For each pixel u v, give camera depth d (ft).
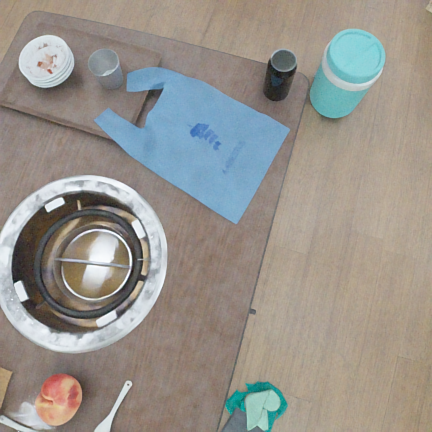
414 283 4.843
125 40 2.955
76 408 2.199
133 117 2.773
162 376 2.387
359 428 4.441
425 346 4.659
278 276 4.862
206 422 2.324
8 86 2.823
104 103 2.814
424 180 5.166
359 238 4.979
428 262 4.905
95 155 2.731
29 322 2.453
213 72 2.888
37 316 2.540
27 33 2.981
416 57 5.625
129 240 2.967
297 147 5.278
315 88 5.046
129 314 2.466
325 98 4.941
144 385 2.374
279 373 4.594
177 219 2.622
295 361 4.626
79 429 2.309
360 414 4.479
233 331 2.449
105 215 2.793
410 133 5.328
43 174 2.698
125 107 2.807
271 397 4.508
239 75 2.882
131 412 2.336
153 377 2.385
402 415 4.469
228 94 2.846
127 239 2.969
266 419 4.415
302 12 5.799
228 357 2.413
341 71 4.338
